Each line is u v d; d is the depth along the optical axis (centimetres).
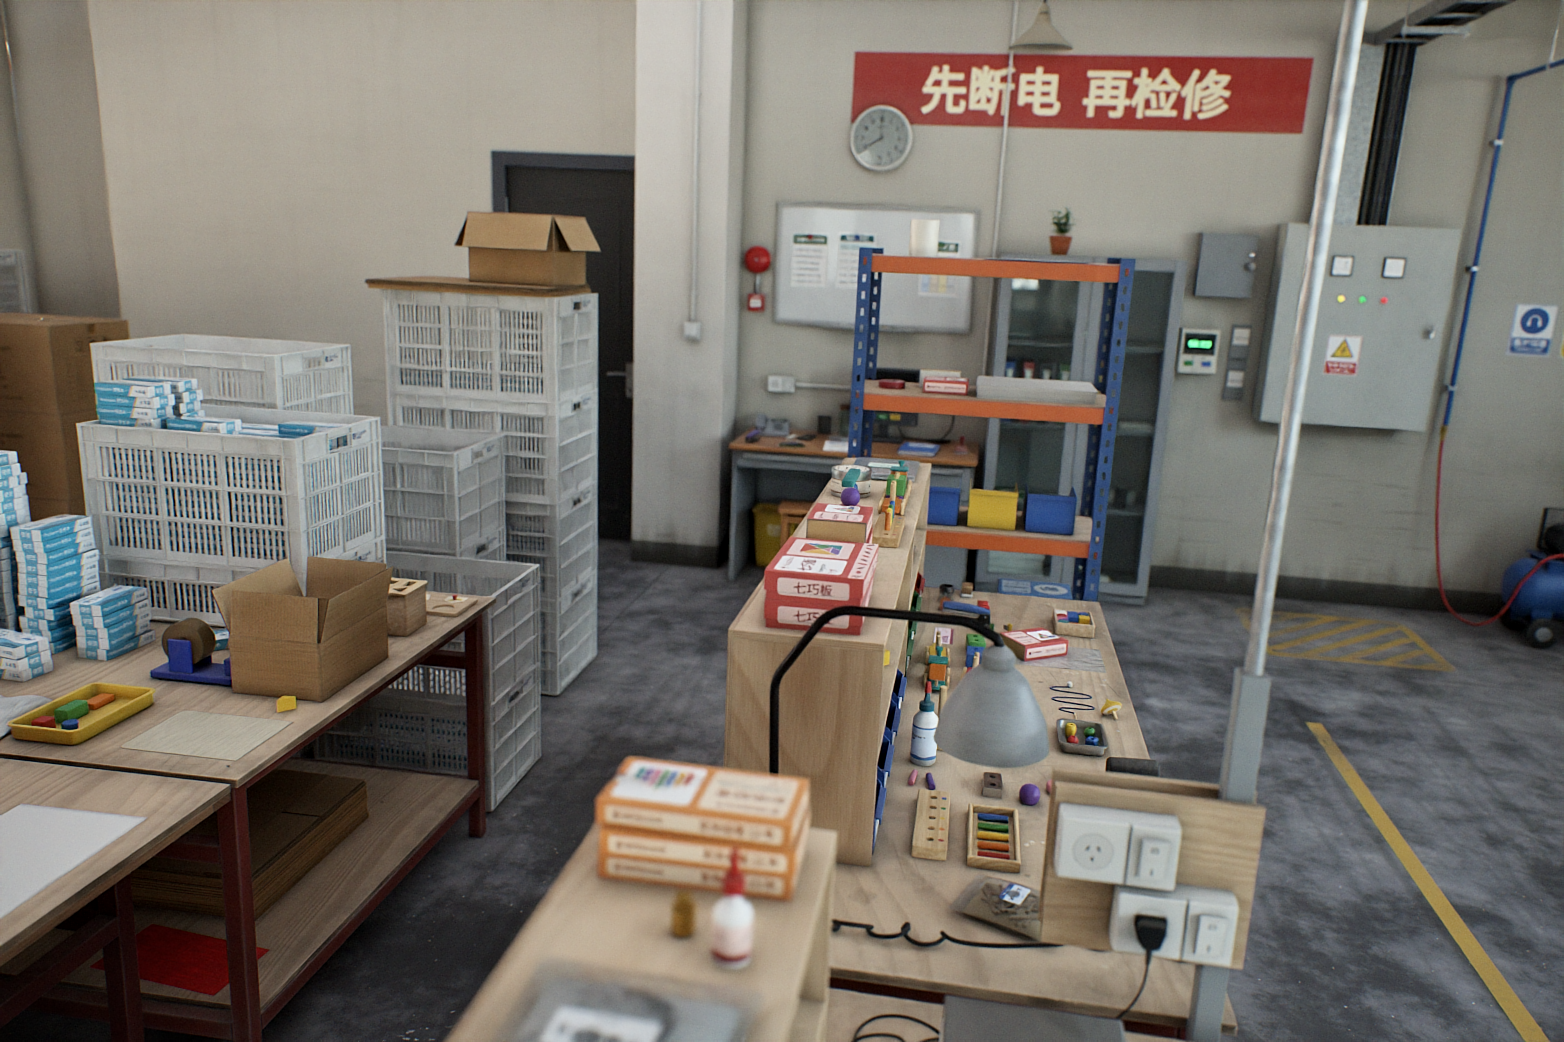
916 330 641.7
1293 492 630.4
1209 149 598.6
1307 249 134.5
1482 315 595.7
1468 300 589.1
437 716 363.0
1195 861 150.7
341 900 284.4
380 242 682.8
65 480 566.0
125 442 298.7
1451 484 616.5
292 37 663.7
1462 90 574.6
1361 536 629.8
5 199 751.5
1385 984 302.4
